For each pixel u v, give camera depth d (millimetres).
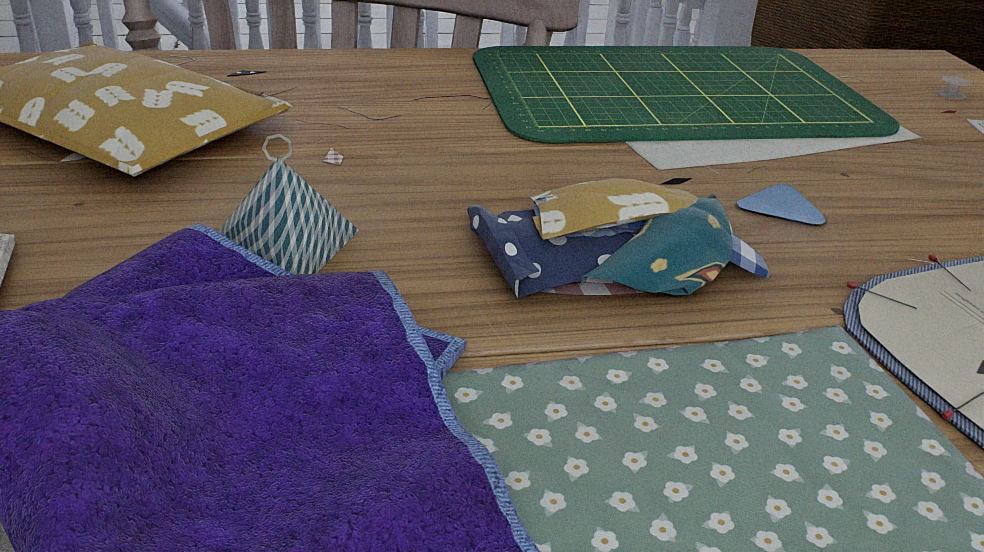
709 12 2015
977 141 570
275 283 325
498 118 552
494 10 753
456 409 314
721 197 474
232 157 485
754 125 559
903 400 332
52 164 464
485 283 387
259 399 289
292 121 531
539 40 744
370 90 582
